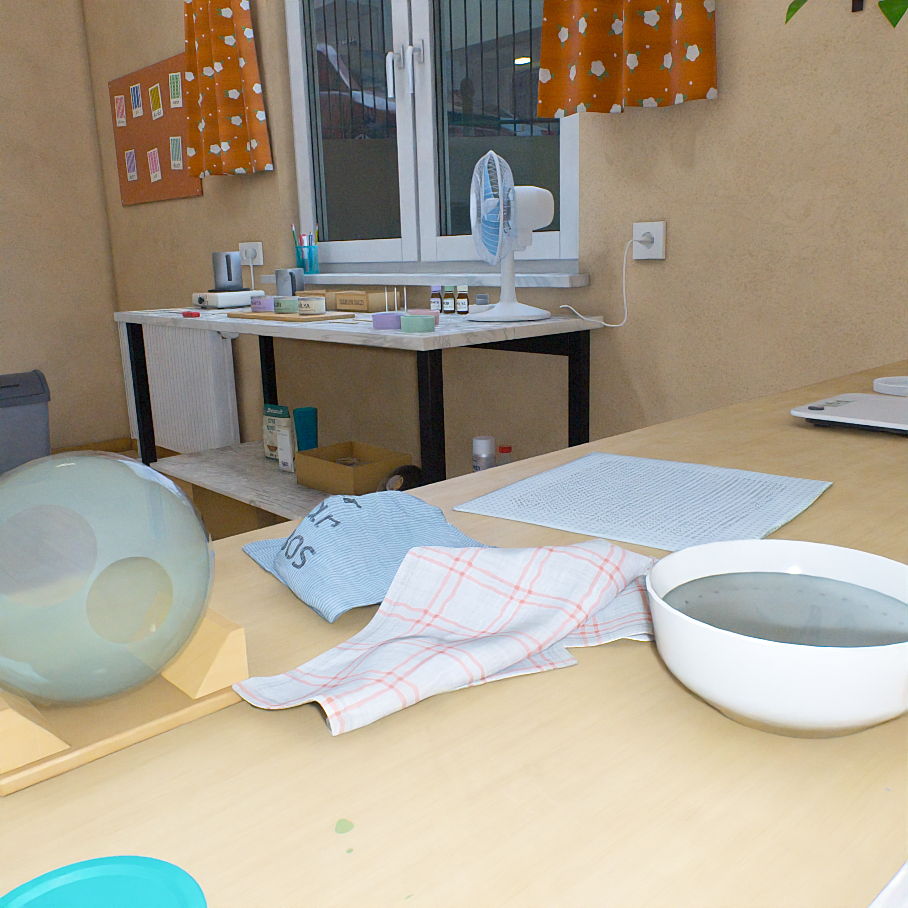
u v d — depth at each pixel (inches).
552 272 95.72
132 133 156.04
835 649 13.67
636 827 13.03
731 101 74.29
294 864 12.46
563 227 92.62
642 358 85.55
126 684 17.21
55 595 22.76
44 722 15.35
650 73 76.84
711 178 76.87
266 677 17.55
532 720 16.06
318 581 20.80
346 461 108.69
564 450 37.19
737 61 73.28
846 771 14.24
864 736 15.23
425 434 75.34
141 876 9.78
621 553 20.58
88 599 22.42
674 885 11.83
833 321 71.29
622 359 87.32
